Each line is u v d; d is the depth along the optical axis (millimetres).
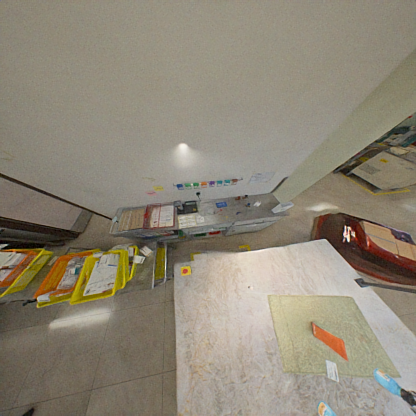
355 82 479
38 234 1478
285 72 422
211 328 673
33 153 558
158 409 904
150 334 1159
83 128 493
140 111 467
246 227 1379
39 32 292
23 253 855
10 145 513
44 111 427
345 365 587
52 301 750
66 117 452
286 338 646
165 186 938
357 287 801
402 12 340
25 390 956
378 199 2368
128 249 893
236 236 1840
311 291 786
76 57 332
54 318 1233
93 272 734
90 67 351
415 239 1812
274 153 776
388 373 572
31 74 348
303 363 591
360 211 2168
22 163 596
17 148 528
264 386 550
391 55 420
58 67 343
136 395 942
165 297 1347
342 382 558
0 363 1044
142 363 1045
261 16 314
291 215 2106
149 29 309
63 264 889
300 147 760
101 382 981
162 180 866
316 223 1928
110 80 381
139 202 1108
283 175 1031
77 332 1167
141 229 940
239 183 1050
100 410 901
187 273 812
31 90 377
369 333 659
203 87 428
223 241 1786
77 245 1743
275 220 1280
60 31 294
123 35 311
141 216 1063
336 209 2198
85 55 331
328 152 1035
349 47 388
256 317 703
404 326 679
